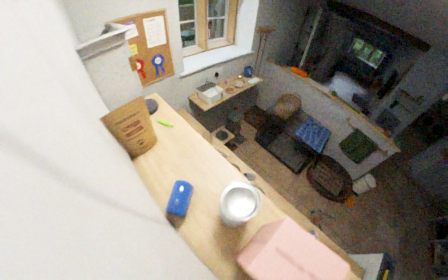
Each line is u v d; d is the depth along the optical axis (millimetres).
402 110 2089
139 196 214
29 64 57
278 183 2038
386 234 1462
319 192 1929
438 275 866
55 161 58
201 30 1381
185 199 291
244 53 1613
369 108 3334
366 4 1154
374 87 3565
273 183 2035
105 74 423
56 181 51
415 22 754
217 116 2168
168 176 358
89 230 55
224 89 1571
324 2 2014
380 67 3554
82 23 482
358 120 1483
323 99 1742
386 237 1433
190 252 234
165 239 172
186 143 421
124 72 475
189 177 361
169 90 1284
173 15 828
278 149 2319
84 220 56
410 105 1889
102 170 130
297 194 1940
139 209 168
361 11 1741
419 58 1425
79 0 397
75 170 77
